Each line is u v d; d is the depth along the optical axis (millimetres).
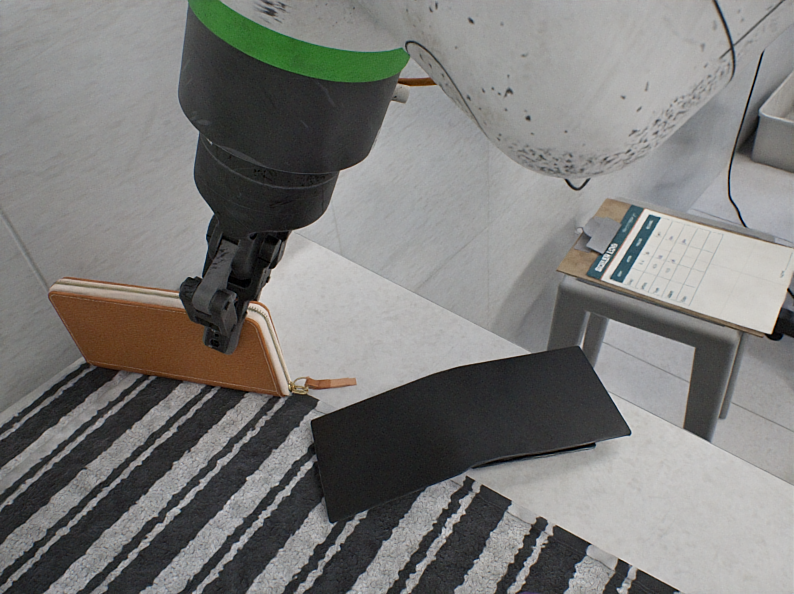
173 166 590
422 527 419
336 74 285
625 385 1579
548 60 160
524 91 167
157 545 425
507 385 468
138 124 549
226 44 282
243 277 395
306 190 347
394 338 540
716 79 177
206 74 297
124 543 427
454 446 435
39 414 509
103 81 513
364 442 454
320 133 307
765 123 2070
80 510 447
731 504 417
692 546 400
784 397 1519
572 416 450
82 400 515
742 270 1100
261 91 289
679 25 158
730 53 170
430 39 186
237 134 306
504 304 1253
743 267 1105
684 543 402
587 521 417
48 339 563
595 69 159
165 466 466
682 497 423
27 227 512
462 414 451
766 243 1141
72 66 492
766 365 1587
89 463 473
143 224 590
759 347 1627
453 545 409
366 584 396
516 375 475
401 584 394
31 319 544
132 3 507
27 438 493
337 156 322
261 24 268
